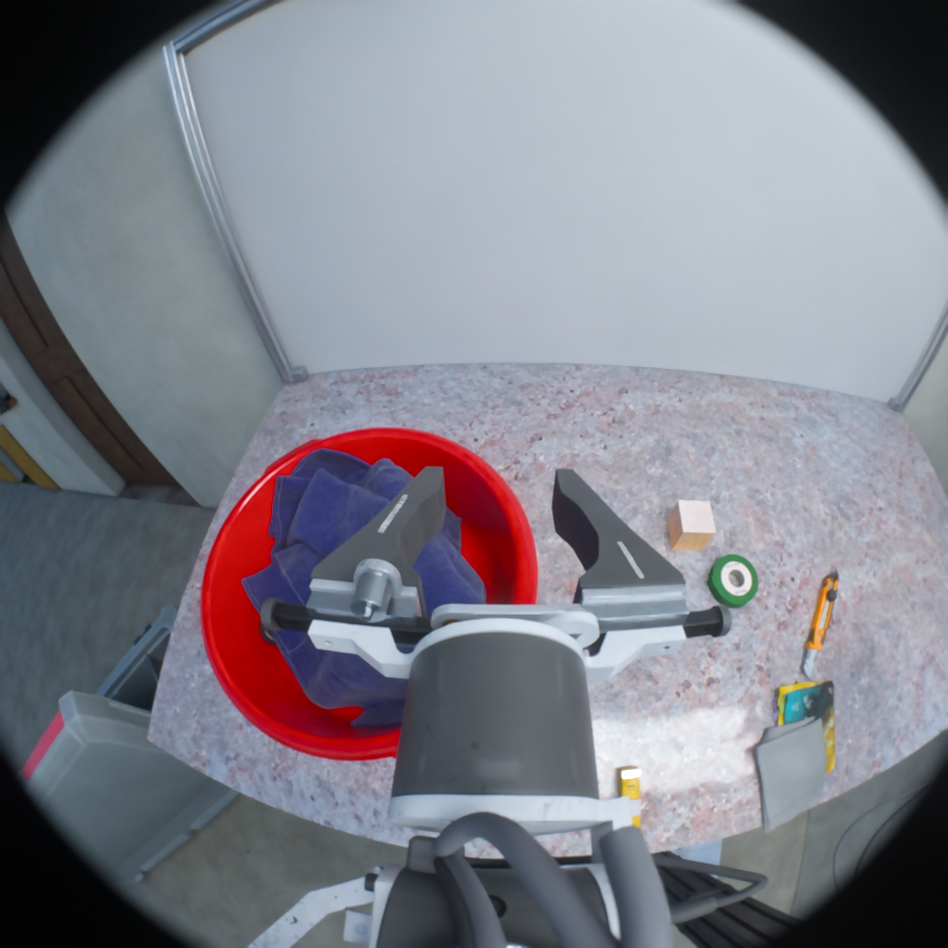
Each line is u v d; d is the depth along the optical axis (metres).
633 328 0.666
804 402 0.648
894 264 0.361
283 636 0.413
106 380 0.957
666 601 0.126
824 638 0.374
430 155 0.445
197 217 0.551
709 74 0.254
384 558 0.144
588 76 0.312
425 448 0.479
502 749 0.072
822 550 0.454
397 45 0.285
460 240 0.566
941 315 0.367
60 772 0.225
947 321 0.352
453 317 0.695
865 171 0.255
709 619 0.123
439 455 0.474
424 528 0.182
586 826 0.073
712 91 0.277
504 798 0.062
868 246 0.367
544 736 0.076
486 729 0.077
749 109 0.278
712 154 0.367
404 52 0.297
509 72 0.324
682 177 0.415
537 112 0.375
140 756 0.382
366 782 0.353
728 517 0.516
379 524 0.160
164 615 0.912
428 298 0.664
